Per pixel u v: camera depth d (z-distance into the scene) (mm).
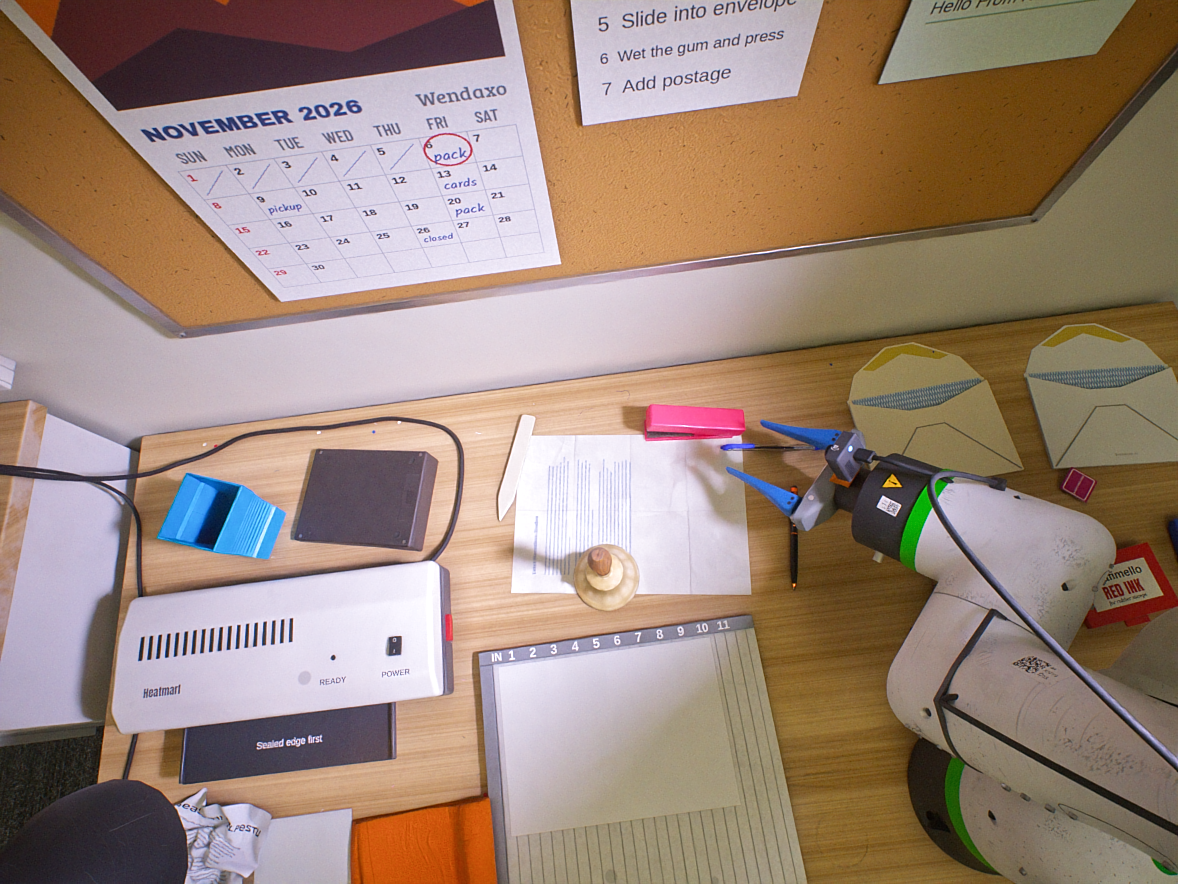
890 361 852
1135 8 432
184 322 644
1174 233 724
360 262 578
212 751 704
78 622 792
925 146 532
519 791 700
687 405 849
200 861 695
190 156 449
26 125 418
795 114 484
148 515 844
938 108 494
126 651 698
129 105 407
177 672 688
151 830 424
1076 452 792
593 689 730
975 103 494
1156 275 812
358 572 722
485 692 732
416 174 489
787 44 422
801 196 573
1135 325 848
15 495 718
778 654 741
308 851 701
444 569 764
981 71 466
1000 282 783
